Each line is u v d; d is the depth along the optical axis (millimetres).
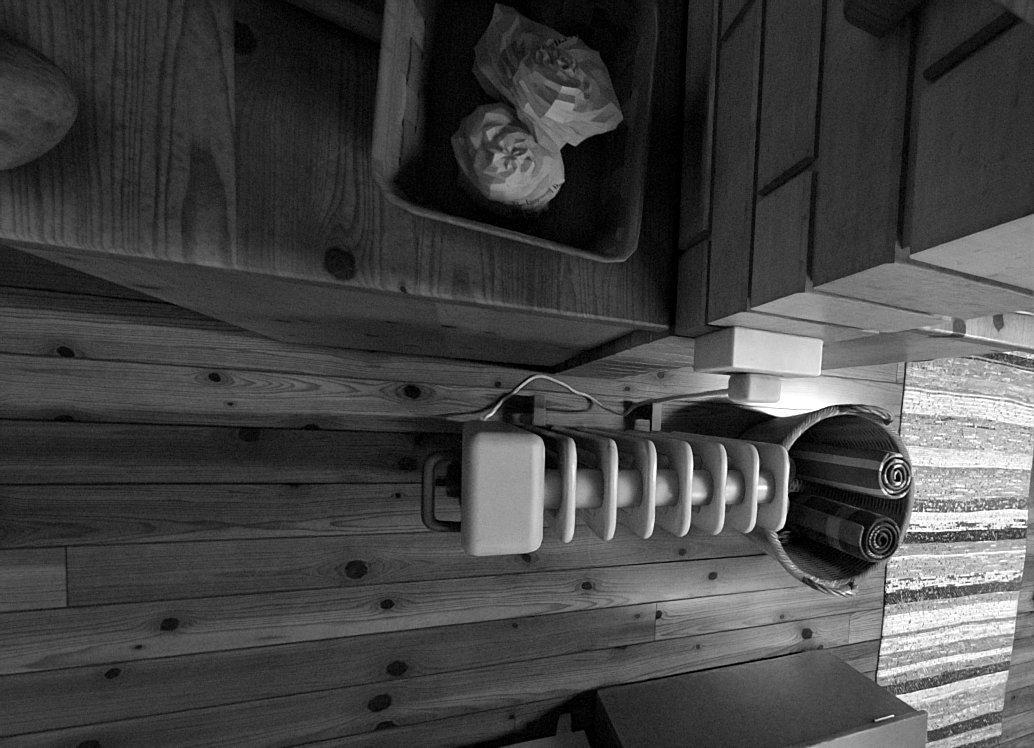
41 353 808
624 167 420
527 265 430
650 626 1300
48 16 304
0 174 301
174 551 895
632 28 413
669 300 487
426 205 378
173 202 334
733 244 390
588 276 452
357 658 1027
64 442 827
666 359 719
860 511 1183
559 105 330
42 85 279
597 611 1236
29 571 821
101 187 319
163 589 893
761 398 473
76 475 836
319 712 1006
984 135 201
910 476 1153
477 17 396
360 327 689
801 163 316
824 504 1277
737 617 1411
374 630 1036
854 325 403
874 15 235
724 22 409
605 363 827
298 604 978
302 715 995
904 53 241
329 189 368
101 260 398
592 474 659
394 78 332
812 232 311
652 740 1043
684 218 475
